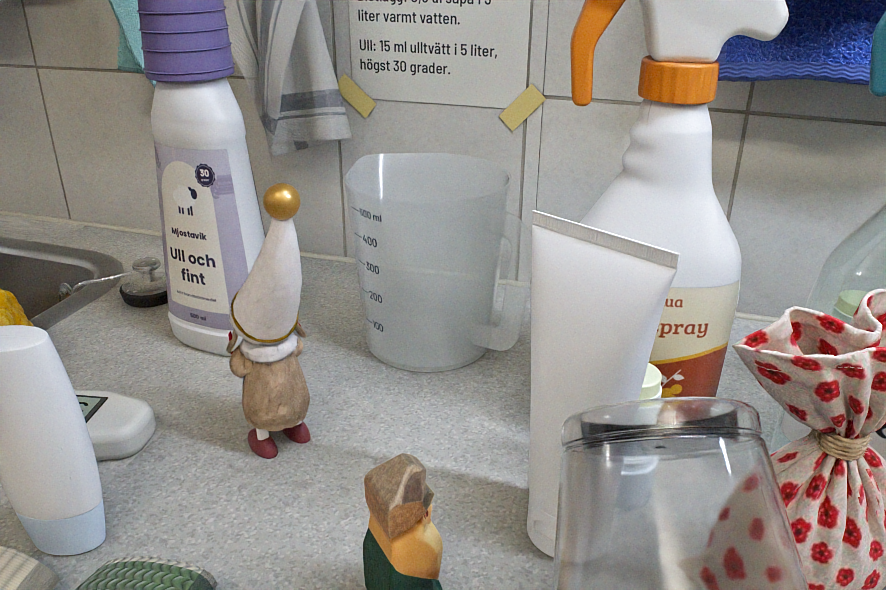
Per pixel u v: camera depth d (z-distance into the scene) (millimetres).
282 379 366
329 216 606
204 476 371
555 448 296
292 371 371
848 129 456
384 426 411
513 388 446
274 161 600
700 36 303
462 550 328
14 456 290
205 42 395
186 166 426
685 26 302
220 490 362
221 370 462
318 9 531
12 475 296
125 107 623
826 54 396
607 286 266
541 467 306
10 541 328
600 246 271
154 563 279
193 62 396
